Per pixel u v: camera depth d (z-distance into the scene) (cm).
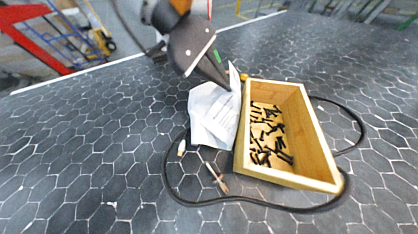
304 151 19.3
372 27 59.9
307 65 42.6
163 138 27.7
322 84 36.0
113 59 236.3
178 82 40.6
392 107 29.5
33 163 25.7
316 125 18.3
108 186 22.1
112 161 25.0
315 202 19.1
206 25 18.4
